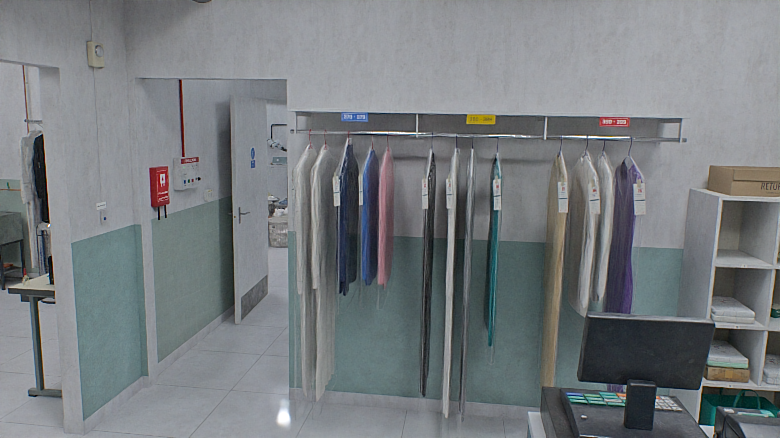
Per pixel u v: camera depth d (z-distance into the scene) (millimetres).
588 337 1442
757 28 3076
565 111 3266
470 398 3599
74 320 3184
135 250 3737
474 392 3589
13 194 6256
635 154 3253
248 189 5261
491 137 3029
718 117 3168
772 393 3345
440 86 3334
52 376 4023
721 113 3162
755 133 3156
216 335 4857
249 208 5307
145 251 3767
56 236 3120
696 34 3119
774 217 2884
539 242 3397
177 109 4213
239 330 4985
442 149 3387
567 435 1505
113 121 3449
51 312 5347
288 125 3484
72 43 3064
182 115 4252
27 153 5661
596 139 2961
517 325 3489
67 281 3153
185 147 4357
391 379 3647
